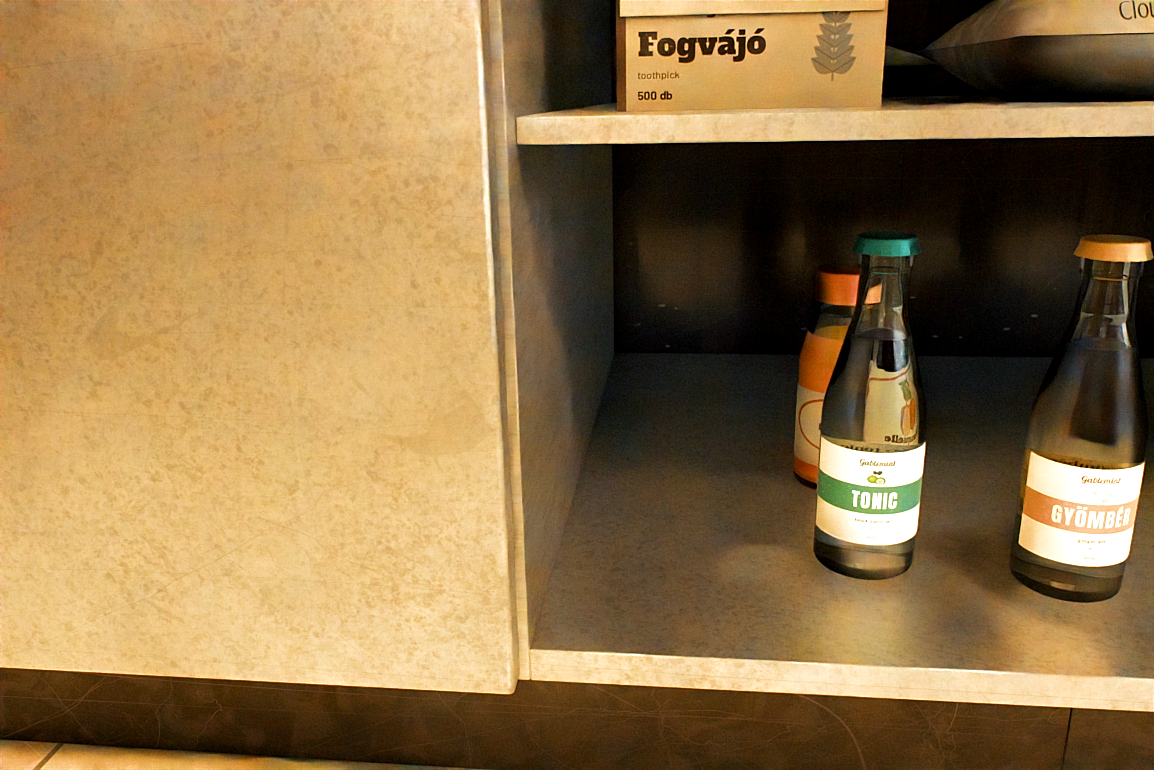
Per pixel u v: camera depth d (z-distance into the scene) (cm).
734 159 90.5
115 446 42.3
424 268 38.1
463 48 35.3
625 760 52.8
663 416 77.8
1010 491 62.0
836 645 45.3
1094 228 88.8
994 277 91.2
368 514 41.9
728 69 45.0
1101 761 49.4
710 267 94.0
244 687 54.3
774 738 51.3
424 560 42.3
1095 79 43.0
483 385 39.4
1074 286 90.6
